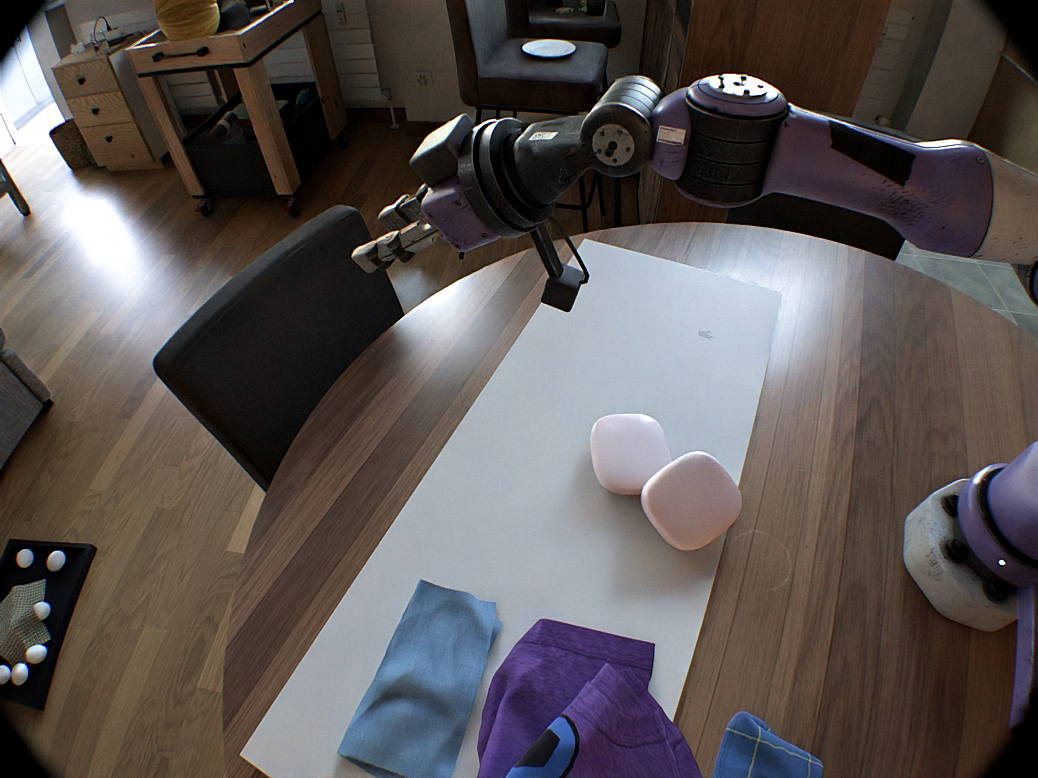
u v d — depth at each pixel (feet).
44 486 4.732
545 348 2.301
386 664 1.475
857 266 2.641
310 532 1.778
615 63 7.839
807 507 1.789
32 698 3.442
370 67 8.553
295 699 1.436
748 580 1.636
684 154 0.816
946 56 6.848
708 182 0.819
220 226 7.529
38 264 7.208
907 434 1.967
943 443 1.933
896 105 8.080
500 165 0.966
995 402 2.052
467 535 1.756
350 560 1.713
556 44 5.445
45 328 6.245
